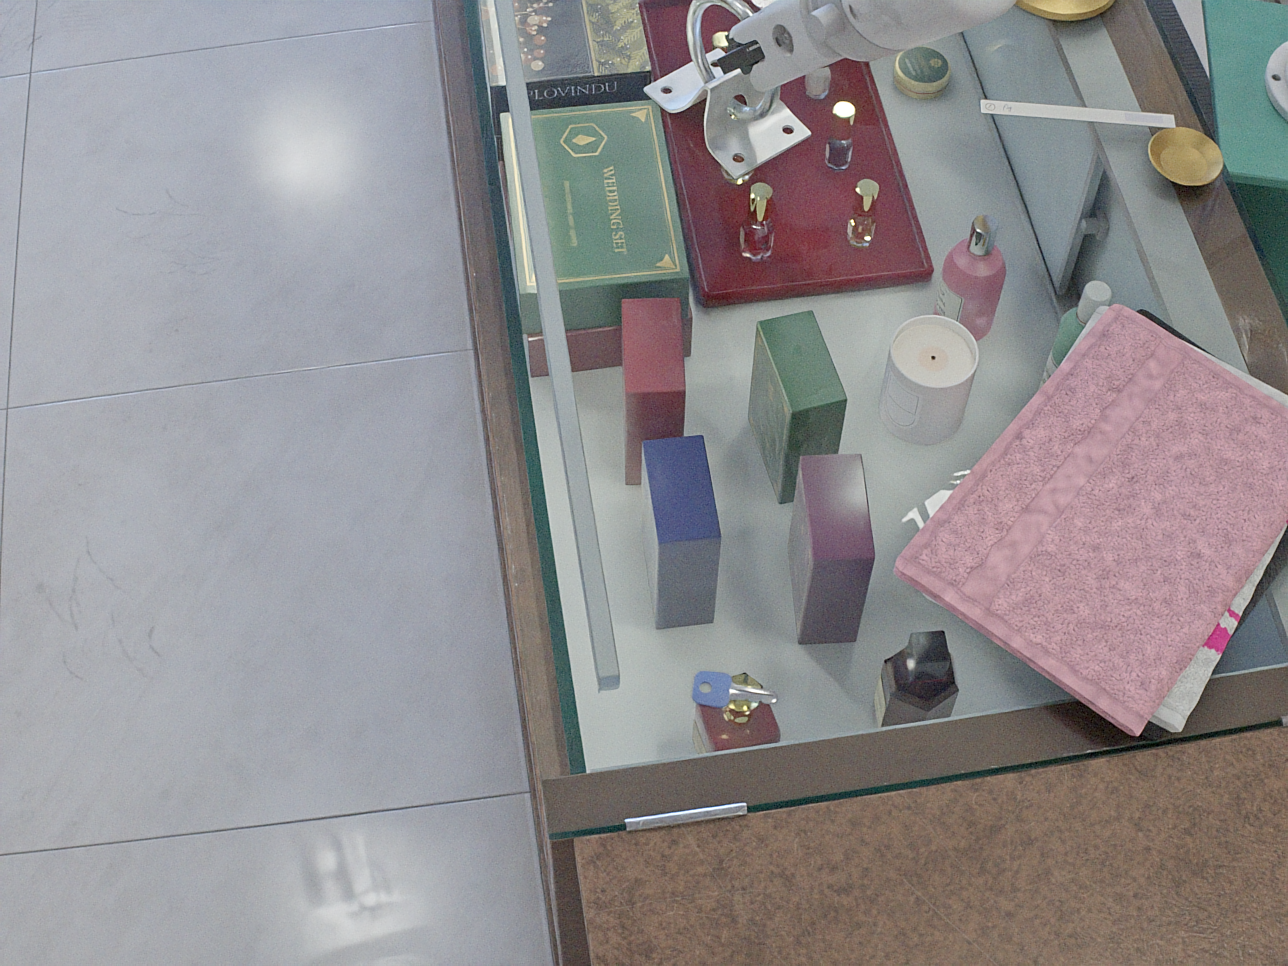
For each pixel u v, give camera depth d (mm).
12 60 2594
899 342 1167
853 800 1060
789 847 1044
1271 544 1132
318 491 2196
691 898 1027
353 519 2175
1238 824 1051
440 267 2383
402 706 2044
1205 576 1113
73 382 2280
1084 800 1060
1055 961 1006
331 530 2167
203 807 1974
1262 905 1023
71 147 2499
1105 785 1065
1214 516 1137
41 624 2093
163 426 2245
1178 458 1161
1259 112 1505
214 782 1990
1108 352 1206
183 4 2655
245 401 2266
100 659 2070
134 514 2176
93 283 2367
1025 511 1138
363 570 2138
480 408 2263
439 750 2016
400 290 2362
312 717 2035
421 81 2566
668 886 1030
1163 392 1189
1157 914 1021
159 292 2359
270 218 2428
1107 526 1133
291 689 2053
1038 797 1061
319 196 2449
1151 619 1097
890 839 1047
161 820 1964
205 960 1879
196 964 1877
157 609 2106
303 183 2461
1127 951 1009
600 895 1027
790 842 1045
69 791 1980
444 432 2244
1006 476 1152
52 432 2239
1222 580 1112
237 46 2606
